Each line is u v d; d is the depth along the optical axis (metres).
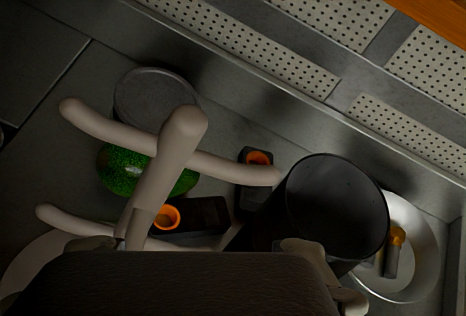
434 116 0.689
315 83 0.695
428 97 0.669
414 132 0.721
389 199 0.747
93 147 0.619
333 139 0.738
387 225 0.492
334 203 0.555
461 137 0.705
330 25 0.628
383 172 0.765
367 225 0.524
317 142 0.749
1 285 0.499
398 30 0.612
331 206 0.559
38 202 0.559
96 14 0.666
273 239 0.473
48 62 0.649
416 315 0.704
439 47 0.620
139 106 0.611
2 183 0.552
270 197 0.493
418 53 0.631
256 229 0.499
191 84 0.718
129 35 0.679
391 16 0.602
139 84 0.626
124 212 0.393
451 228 0.807
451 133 0.704
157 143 0.329
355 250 0.532
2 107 0.594
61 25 0.684
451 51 0.620
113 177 0.549
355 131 0.719
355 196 0.533
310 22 0.631
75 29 0.691
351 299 0.113
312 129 0.733
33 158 0.580
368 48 0.638
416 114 0.693
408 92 0.670
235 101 0.724
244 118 0.743
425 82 0.659
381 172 0.766
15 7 0.667
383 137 0.731
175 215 0.605
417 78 0.657
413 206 0.752
